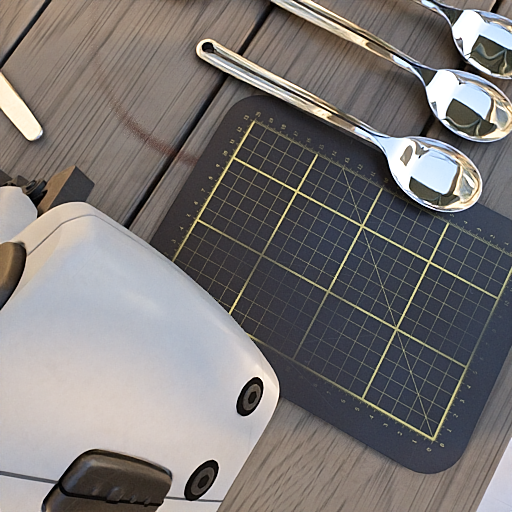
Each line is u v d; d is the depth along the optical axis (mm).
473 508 218
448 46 257
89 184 168
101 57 254
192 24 258
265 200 238
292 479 220
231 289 231
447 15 246
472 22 251
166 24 258
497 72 251
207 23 258
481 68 251
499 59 253
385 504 218
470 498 219
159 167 245
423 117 250
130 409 54
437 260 234
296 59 255
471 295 231
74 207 54
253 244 235
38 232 53
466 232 236
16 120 244
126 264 50
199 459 67
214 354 64
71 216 51
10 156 245
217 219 237
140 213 241
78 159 245
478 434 224
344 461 221
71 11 259
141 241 60
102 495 52
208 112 250
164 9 259
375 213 238
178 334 57
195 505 70
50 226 52
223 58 248
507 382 228
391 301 231
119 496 54
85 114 249
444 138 248
